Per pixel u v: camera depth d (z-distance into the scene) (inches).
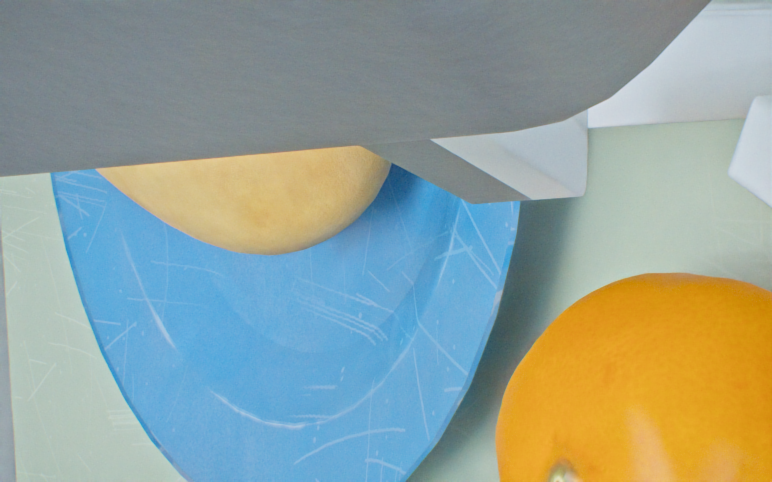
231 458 16.39
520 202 13.60
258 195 13.91
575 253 13.12
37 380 21.67
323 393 15.41
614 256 12.77
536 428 10.46
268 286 16.56
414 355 13.93
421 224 14.44
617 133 12.63
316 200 13.82
